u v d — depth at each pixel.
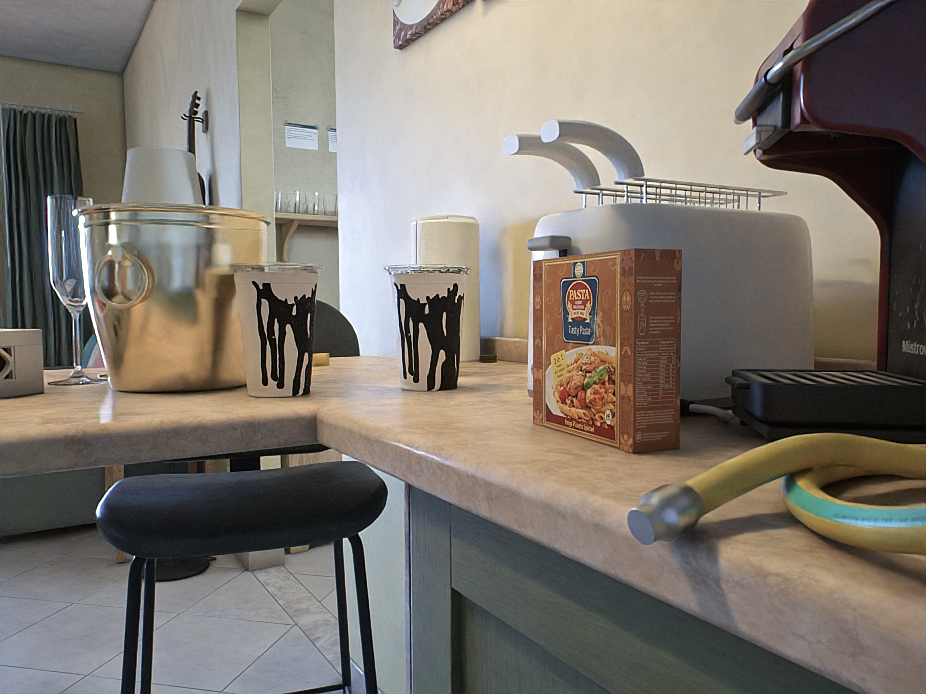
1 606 2.495
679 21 0.904
